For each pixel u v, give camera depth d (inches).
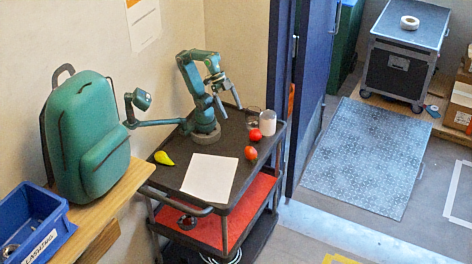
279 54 90.63
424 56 129.43
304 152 127.60
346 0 136.72
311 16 93.61
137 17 73.70
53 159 57.75
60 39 60.63
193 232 93.80
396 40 130.76
